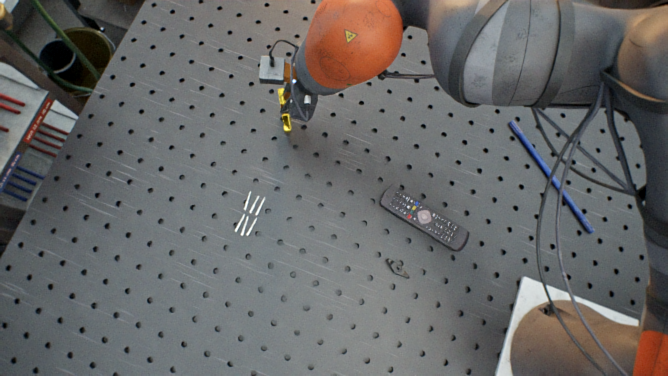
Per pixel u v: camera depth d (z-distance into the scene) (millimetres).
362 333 845
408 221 880
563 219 916
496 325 859
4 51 925
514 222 910
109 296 841
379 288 867
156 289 848
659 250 457
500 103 509
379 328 849
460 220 906
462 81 497
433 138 947
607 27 460
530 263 891
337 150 931
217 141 925
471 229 903
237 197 898
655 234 455
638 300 882
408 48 996
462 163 936
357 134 941
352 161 927
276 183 908
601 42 462
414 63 988
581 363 672
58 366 807
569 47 442
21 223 867
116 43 1948
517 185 930
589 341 683
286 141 931
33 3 930
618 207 928
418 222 878
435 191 919
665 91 362
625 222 920
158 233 874
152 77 953
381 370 830
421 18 587
